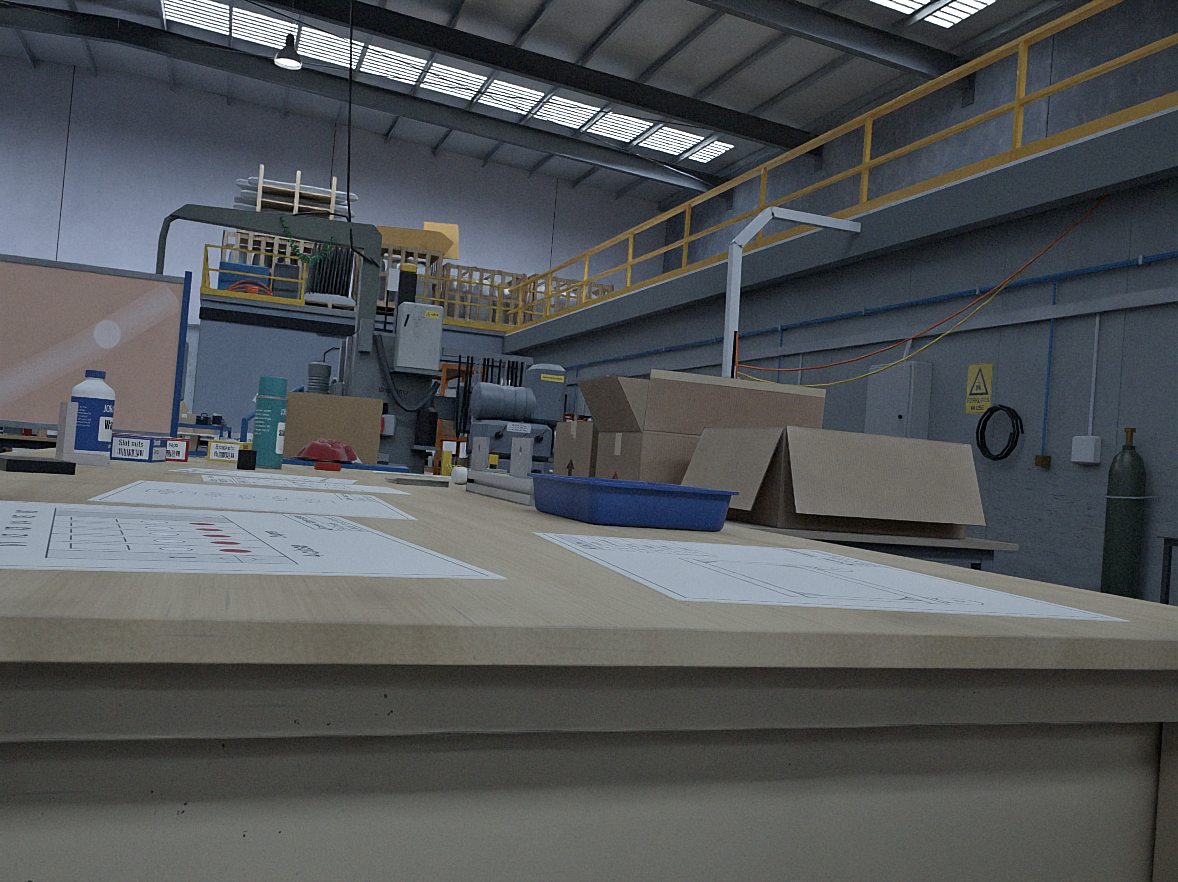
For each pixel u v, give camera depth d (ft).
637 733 1.769
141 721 1.360
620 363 53.164
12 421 19.308
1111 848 2.151
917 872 1.977
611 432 10.339
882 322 32.105
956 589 2.409
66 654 1.211
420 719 1.491
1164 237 22.598
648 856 1.777
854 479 8.048
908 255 31.152
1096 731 2.135
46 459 4.409
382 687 1.471
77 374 19.704
